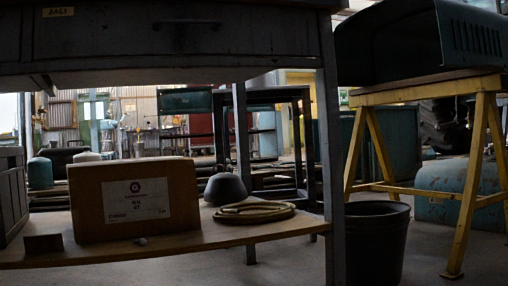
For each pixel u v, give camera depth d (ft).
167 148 40.485
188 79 4.131
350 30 5.864
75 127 37.044
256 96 5.883
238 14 2.927
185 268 5.061
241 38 2.934
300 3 3.045
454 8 4.076
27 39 2.374
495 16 4.483
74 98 37.372
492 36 4.372
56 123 36.693
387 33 6.129
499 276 3.545
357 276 3.802
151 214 3.117
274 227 3.198
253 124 35.078
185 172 3.250
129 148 38.376
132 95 39.524
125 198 3.031
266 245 5.996
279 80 31.766
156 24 2.626
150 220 3.114
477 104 4.082
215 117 5.866
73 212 2.859
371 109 6.199
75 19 2.495
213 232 3.149
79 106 37.424
